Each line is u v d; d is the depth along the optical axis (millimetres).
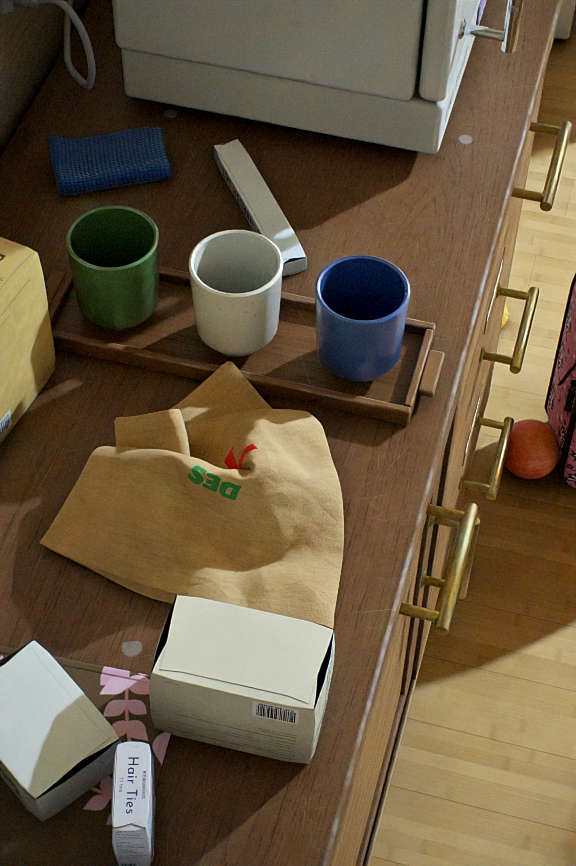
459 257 1327
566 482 2234
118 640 1093
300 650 1003
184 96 1409
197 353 1249
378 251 1330
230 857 996
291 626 1014
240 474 1102
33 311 1167
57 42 1506
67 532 1135
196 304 1208
